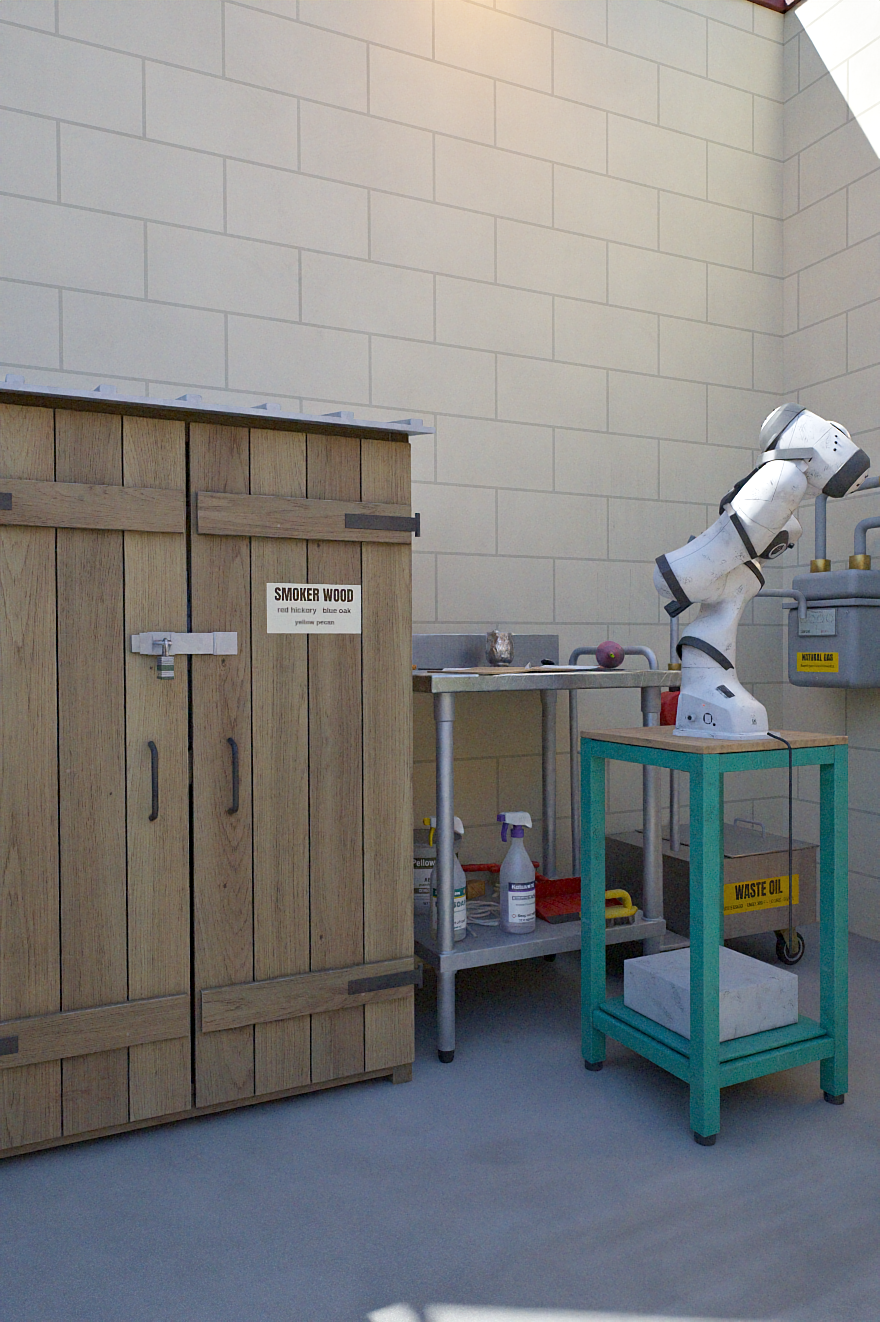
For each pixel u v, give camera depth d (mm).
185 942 1801
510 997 2513
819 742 1877
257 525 1835
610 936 2288
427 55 2705
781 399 3300
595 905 2063
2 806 1662
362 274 2628
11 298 2249
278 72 2520
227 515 1810
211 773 1818
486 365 2799
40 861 1689
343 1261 1435
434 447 2729
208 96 2442
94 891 1729
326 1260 1437
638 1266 1420
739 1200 1588
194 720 1803
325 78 2576
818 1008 2428
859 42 3000
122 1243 1482
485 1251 1457
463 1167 1692
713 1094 1760
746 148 3218
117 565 1740
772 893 2659
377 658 1963
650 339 3055
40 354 2277
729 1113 1883
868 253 2977
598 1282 1385
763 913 2646
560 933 2254
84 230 2317
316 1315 1319
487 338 2799
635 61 3016
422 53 2699
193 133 2426
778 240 3285
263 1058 1869
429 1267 1420
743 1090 1981
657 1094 1964
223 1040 1834
